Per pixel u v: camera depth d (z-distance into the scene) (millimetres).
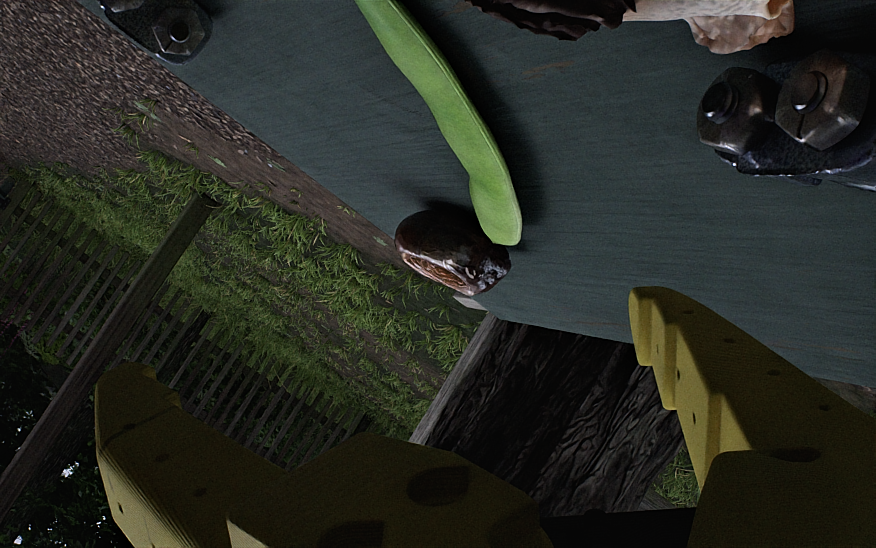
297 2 276
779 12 148
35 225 8770
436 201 366
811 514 92
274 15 294
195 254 6550
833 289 248
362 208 432
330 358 7644
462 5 226
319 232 4005
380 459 106
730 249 261
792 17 154
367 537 96
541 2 140
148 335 9189
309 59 310
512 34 225
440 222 362
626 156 248
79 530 25347
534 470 726
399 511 96
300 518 98
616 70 214
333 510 98
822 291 252
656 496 3327
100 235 9561
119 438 138
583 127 247
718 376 139
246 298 6977
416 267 373
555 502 723
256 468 128
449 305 3867
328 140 373
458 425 776
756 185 224
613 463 741
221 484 126
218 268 6469
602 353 742
